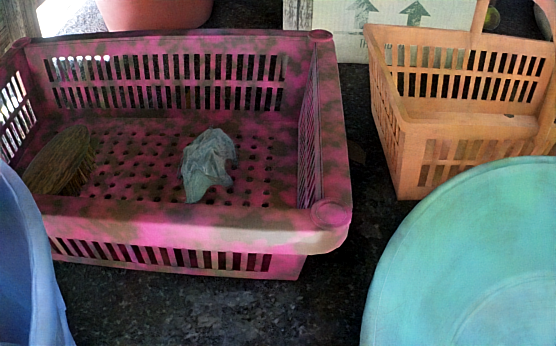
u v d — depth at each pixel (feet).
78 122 1.926
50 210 1.052
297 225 1.042
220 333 1.233
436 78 2.260
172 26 2.471
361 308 1.299
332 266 1.412
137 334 1.214
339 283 1.365
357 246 1.471
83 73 2.262
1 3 1.728
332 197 1.095
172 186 1.644
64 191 1.515
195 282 1.358
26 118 1.794
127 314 1.261
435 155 1.434
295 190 1.640
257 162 1.745
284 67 2.161
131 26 2.420
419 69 1.899
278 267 1.305
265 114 1.921
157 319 1.256
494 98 2.150
